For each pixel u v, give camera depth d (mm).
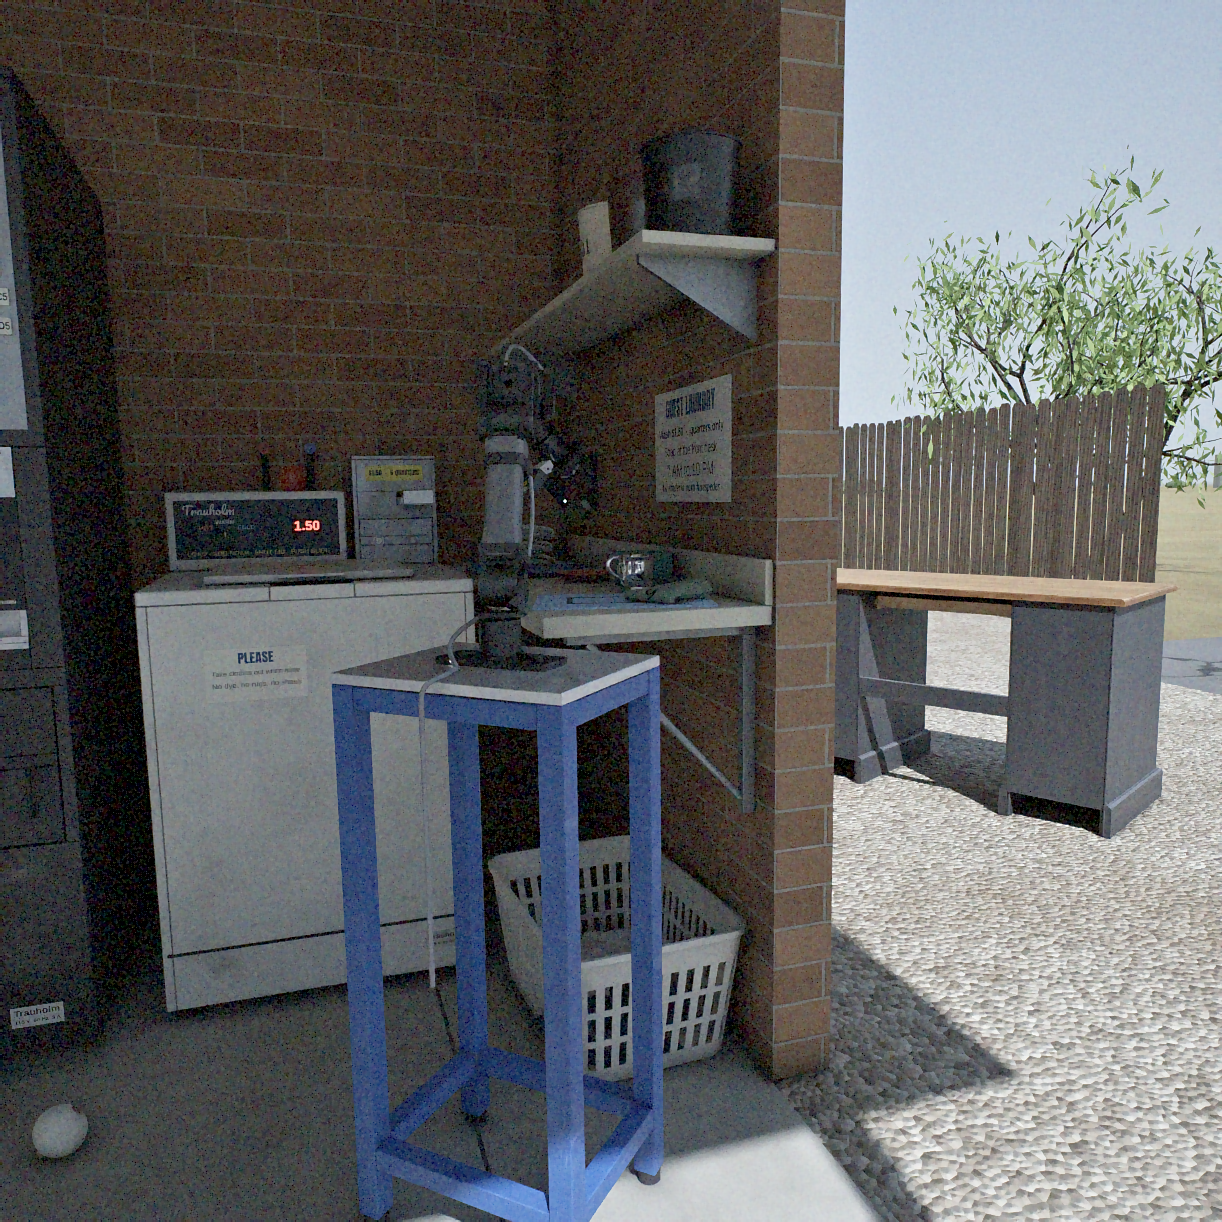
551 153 2793
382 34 2617
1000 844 2957
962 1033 1933
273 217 2587
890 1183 1517
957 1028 1951
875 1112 1691
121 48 2433
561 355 2738
